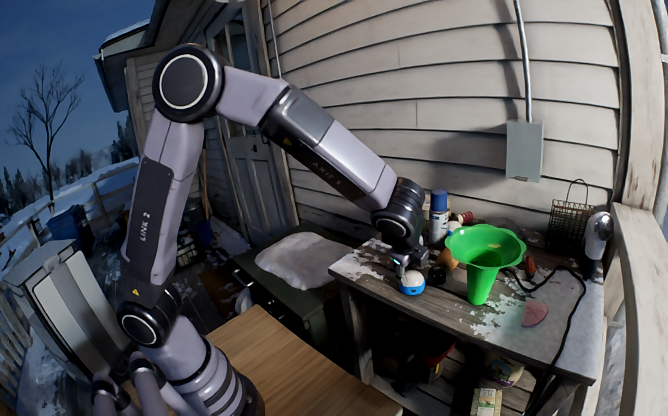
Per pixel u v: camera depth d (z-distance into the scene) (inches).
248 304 54.52
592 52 14.06
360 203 12.35
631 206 14.92
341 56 38.49
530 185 24.89
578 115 18.05
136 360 5.76
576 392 13.43
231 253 95.97
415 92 31.72
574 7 13.24
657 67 8.13
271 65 52.20
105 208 149.22
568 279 17.16
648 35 7.48
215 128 90.65
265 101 9.62
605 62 13.32
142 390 4.70
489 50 22.60
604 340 14.41
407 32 28.73
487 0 20.00
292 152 11.26
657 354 3.96
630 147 13.71
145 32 82.98
